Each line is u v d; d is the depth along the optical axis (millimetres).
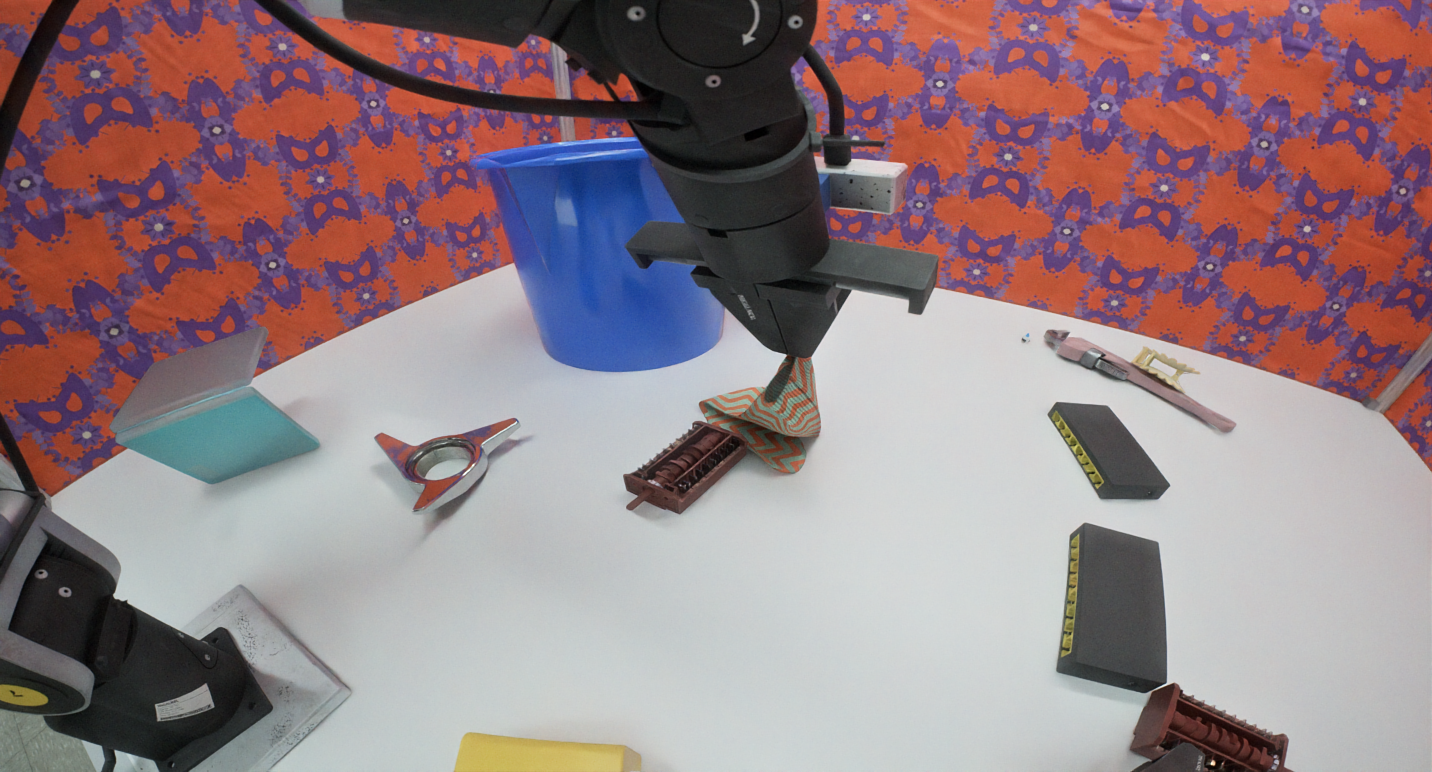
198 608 259
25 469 138
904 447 421
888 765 203
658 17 93
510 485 384
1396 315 388
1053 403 477
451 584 302
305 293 568
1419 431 377
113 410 389
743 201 165
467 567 314
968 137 572
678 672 255
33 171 229
